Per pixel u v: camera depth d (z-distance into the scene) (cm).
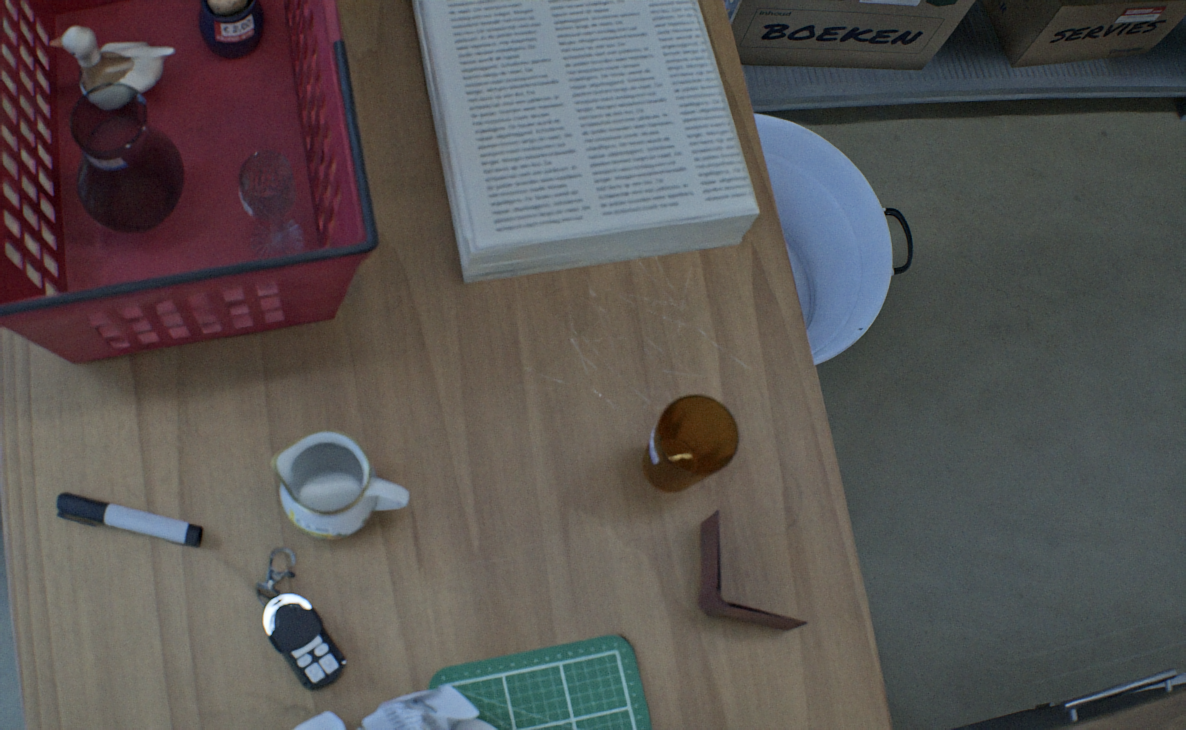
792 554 113.6
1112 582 212.5
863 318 196.0
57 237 109.2
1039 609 208.8
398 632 105.9
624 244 116.3
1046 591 210.0
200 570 104.8
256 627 104.1
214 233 113.9
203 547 105.4
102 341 103.0
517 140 114.3
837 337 198.2
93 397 107.8
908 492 211.8
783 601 112.1
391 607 106.5
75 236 111.7
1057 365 224.2
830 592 113.0
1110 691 121.3
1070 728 108.2
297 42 115.2
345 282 101.8
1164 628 211.4
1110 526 215.9
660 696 107.7
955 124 237.2
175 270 112.2
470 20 117.6
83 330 98.0
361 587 106.6
